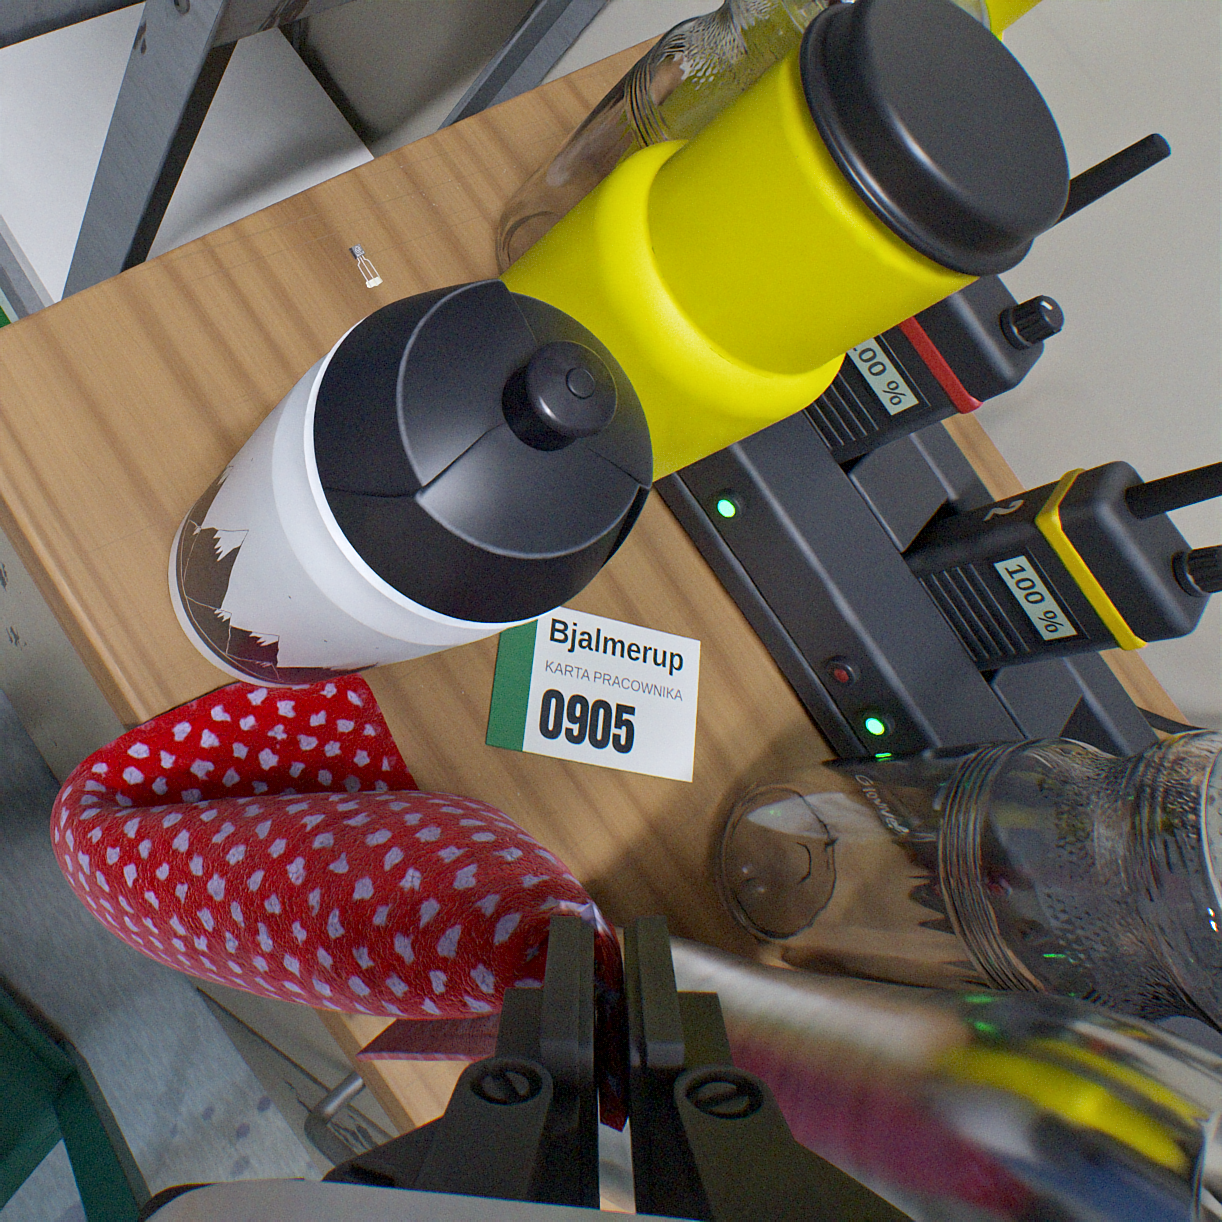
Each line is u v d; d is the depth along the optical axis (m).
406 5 0.735
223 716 0.309
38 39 0.734
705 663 0.381
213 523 0.268
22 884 0.929
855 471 0.376
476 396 0.189
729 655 0.386
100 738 0.562
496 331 0.198
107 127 0.721
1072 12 0.401
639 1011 0.129
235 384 0.366
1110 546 0.300
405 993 0.186
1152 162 0.262
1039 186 0.177
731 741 0.370
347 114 0.844
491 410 0.188
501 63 0.622
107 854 0.261
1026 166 0.178
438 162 0.442
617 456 0.195
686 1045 0.129
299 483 0.213
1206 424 0.419
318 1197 0.091
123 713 0.324
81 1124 0.661
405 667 0.342
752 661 0.388
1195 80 0.374
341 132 0.790
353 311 0.396
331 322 0.390
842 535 0.360
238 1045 0.812
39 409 0.338
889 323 0.202
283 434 0.222
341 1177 0.107
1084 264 0.439
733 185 0.202
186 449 0.349
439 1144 0.106
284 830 0.232
